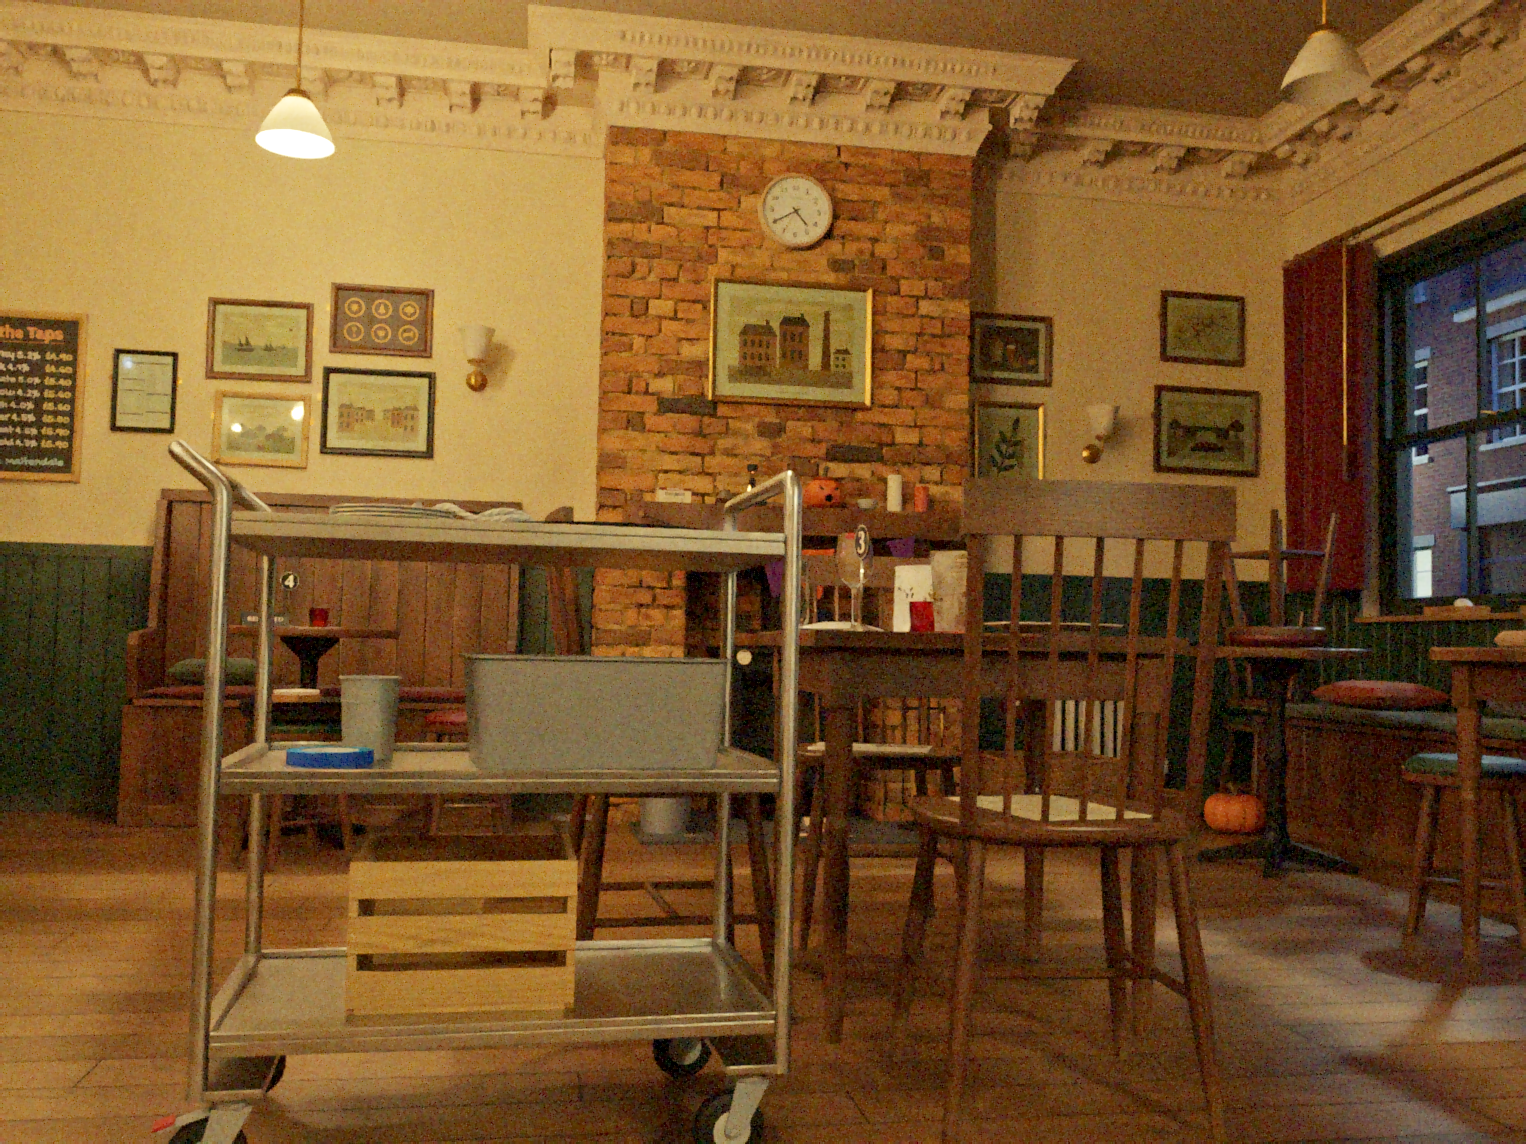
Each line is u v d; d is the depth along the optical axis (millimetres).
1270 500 6090
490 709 1805
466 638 5407
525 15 5002
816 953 3042
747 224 5354
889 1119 1976
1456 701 3136
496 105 5535
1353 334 5439
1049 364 5920
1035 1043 2376
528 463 5530
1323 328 5524
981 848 1952
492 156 5571
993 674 2432
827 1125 1946
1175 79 5436
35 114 5274
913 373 5436
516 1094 2050
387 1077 2116
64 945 2958
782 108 5336
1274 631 4325
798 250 5385
